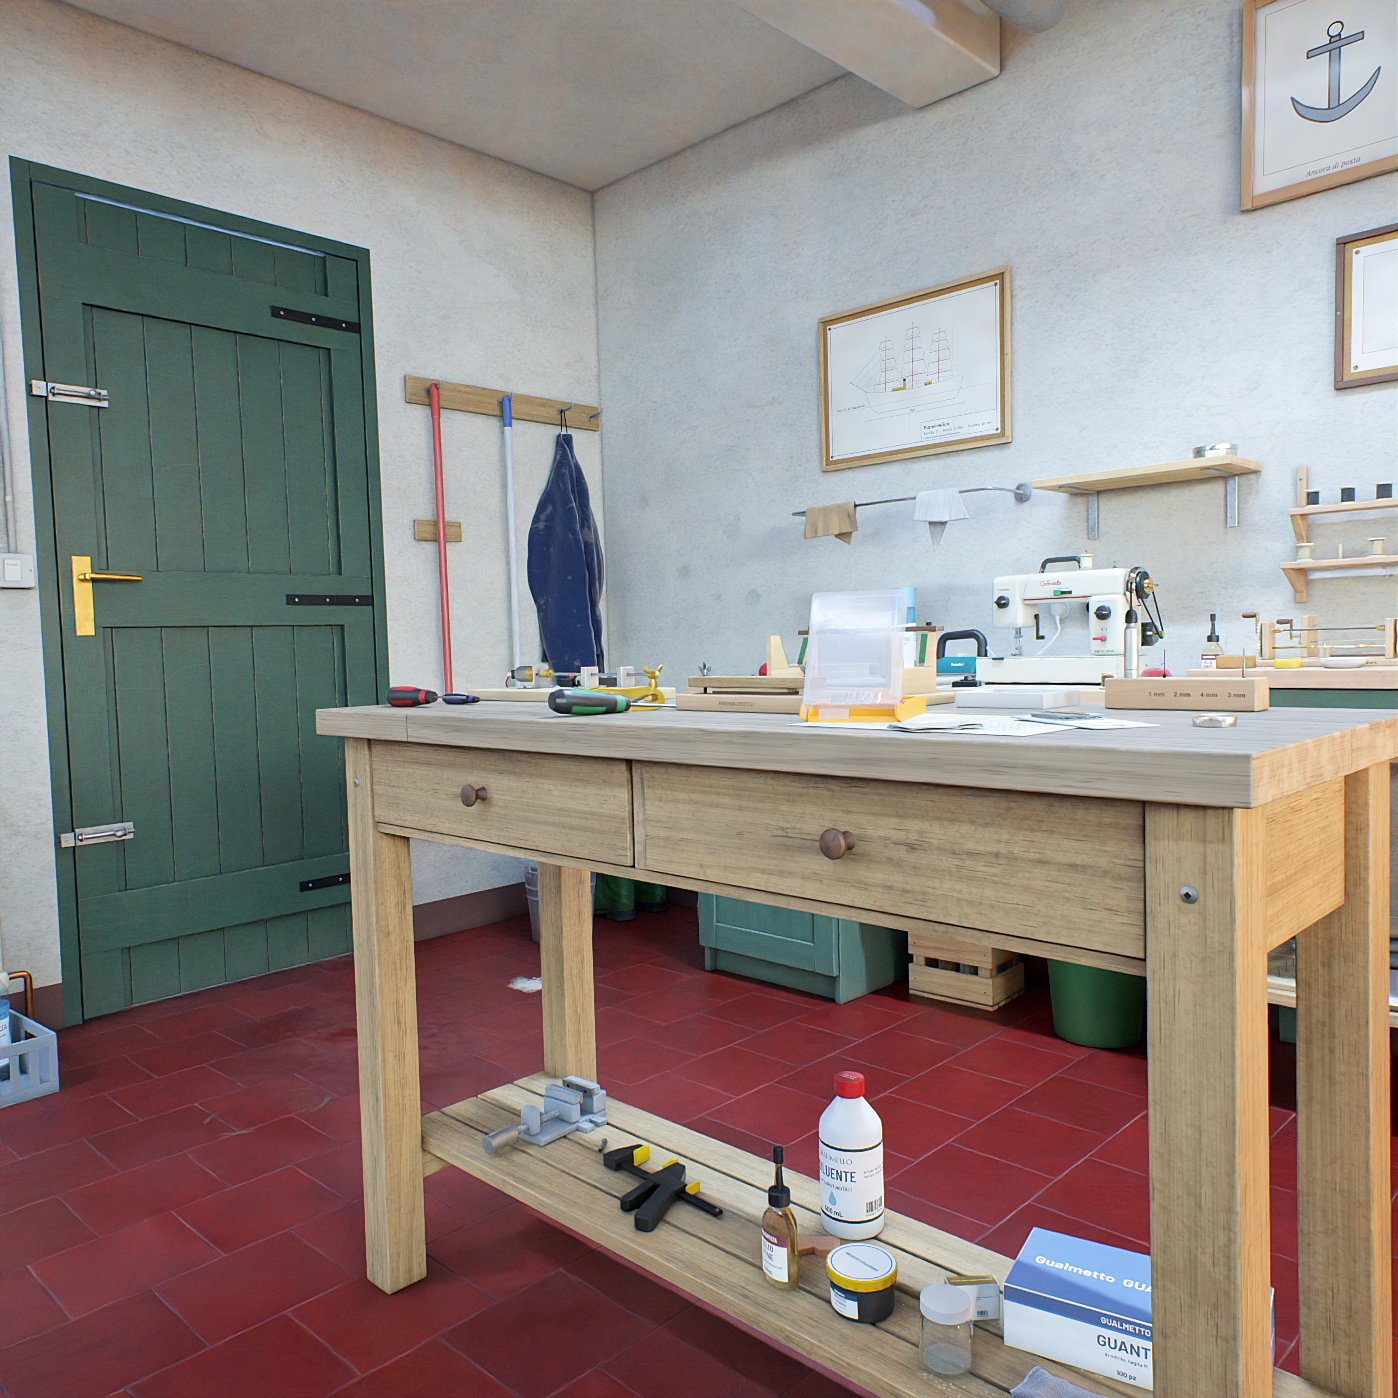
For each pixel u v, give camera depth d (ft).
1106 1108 6.784
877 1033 8.144
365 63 9.662
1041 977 9.254
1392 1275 5.014
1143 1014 8.405
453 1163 4.990
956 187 9.375
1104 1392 3.313
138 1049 8.288
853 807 3.110
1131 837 2.568
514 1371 4.498
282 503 10.072
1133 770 2.439
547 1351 4.616
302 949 10.284
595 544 12.591
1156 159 8.243
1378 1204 3.252
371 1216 5.116
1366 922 3.174
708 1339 4.662
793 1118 6.751
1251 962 2.472
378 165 10.620
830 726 3.212
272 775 10.049
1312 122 7.484
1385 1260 3.312
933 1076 7.331
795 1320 3.688
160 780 9.365
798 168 10.498
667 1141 5.015
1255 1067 2.499
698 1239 4.196
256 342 9.882
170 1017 8.989
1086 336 8.676
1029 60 8.875
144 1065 7.962
